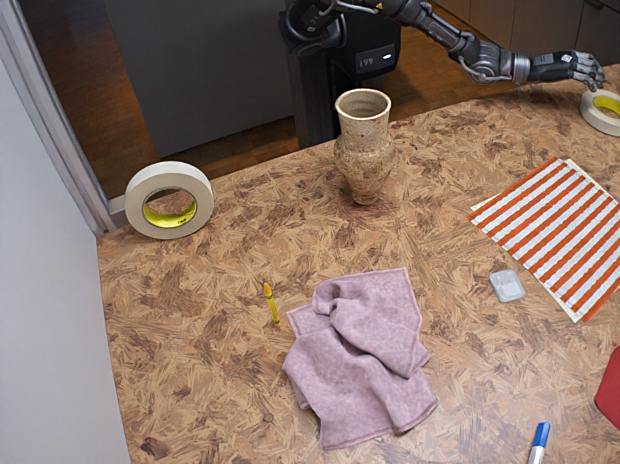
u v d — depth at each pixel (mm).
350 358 523
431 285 633
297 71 1248
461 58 813
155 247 721
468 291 621
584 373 521
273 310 583
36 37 3563
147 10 1623
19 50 489
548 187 728
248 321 623
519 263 641
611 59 1794
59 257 538
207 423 534
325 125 1395
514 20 2342
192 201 716
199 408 547
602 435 464
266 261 685
